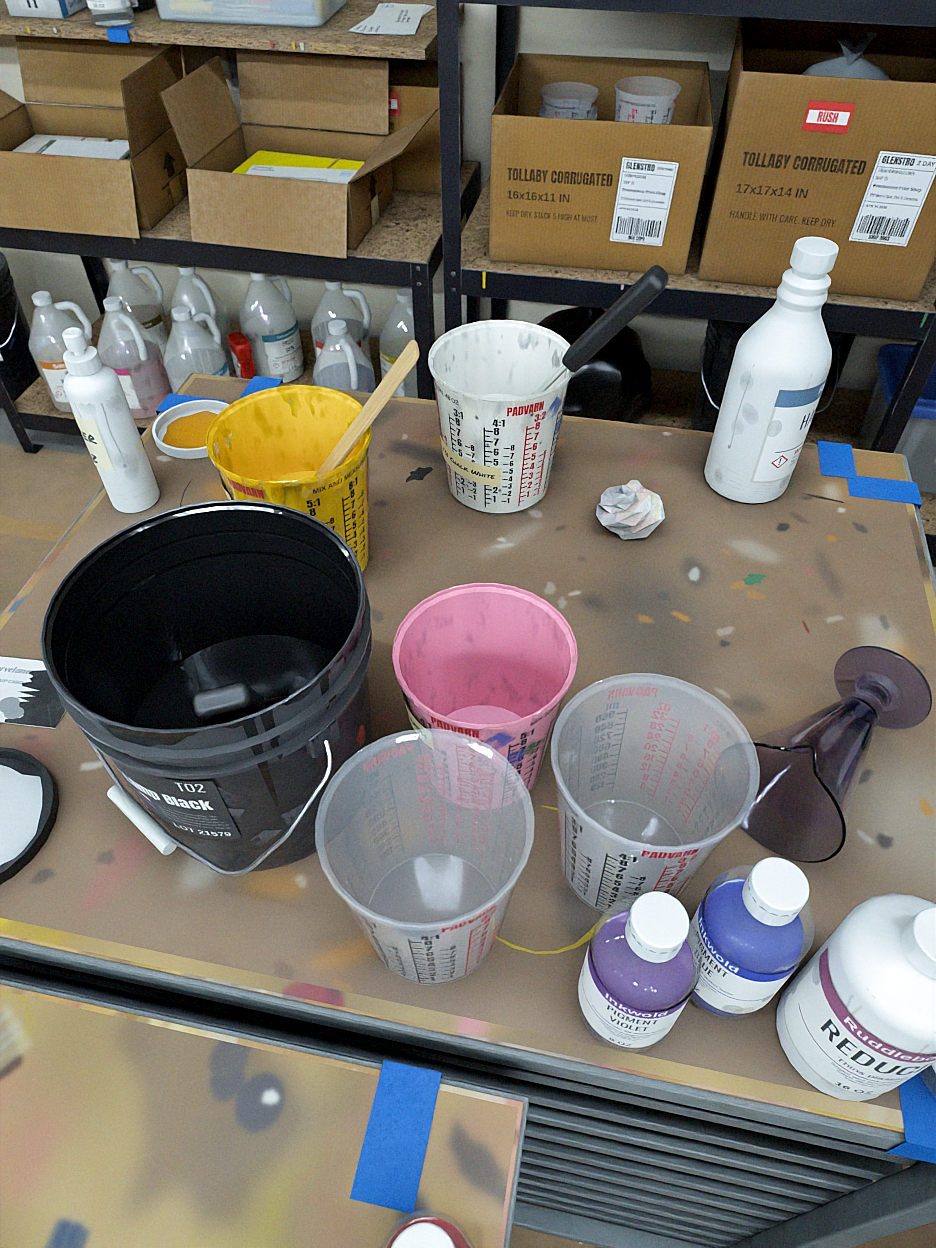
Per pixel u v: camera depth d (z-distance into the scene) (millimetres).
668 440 918
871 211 1499
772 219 1546
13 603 754
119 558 539
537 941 549
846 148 1438
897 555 796
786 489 861
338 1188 459
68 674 491
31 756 631
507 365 833
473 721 657
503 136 1534
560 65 1774
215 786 480
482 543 806
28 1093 490
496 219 1648
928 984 397
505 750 540
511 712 661
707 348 1943
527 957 542
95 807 615
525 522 827
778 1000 525
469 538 811
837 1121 484
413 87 1810
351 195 1693
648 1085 498
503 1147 472
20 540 2133
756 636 727
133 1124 479
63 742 653
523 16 1879
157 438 901
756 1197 804
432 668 613
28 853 582
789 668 703
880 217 1503
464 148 2109
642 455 900
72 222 1806
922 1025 393
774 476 816
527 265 1701
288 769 495
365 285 2439
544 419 756
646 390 2085
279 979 534
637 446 911
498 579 774
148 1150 471
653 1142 719
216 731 436
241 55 1831
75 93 1944
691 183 1541
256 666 622
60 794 622
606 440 918
